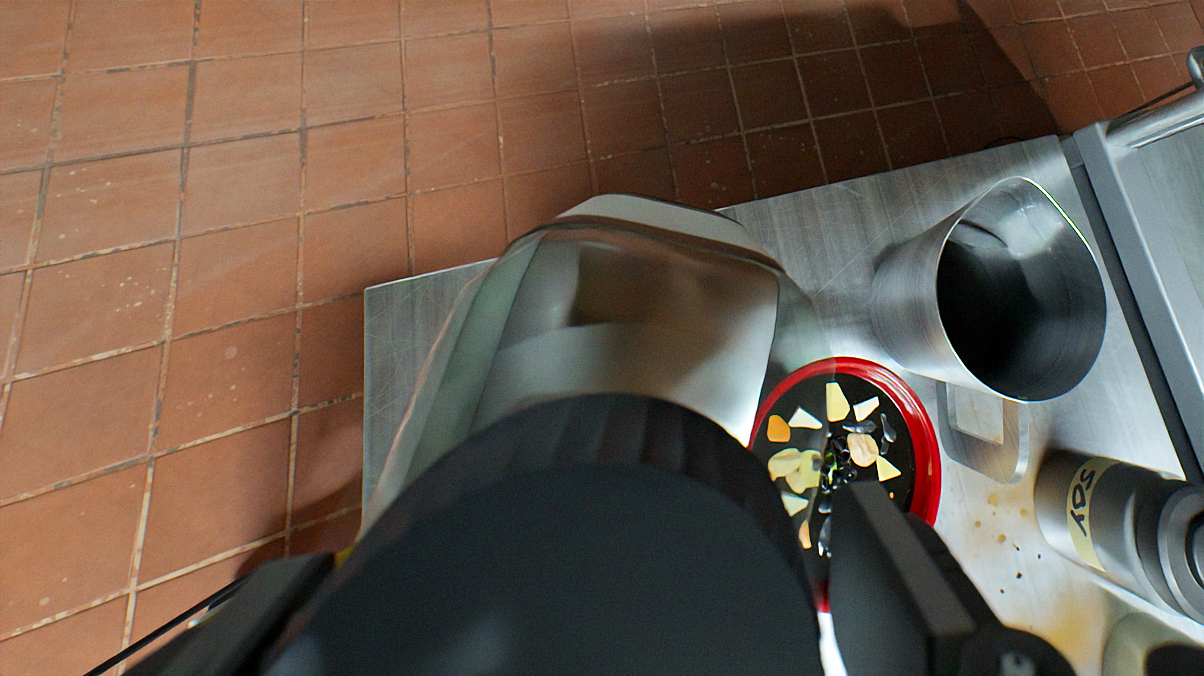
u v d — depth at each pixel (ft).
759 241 1.656
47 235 3.493
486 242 4.003
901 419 1.439
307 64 4.111
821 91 5.034
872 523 0.316
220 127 3.863
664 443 0.271
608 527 0.241
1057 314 1.470
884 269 1.632
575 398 0.296
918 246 1.459
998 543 1.538
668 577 0.243
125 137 3.732
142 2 4.003
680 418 0.293
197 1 4.088
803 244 1.684
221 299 3.565
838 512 0.349
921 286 1.321
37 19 3.840
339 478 3.420
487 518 0.233
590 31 4.705
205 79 3.935
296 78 4.065
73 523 3.146
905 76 5.296
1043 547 1.565
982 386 1.216
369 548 0.229
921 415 1.393
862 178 1.802
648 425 0.278
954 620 0.255
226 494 3.296
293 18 4.191
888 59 5.312
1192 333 1.826
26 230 3.480
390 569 0.225
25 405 3.246
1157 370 1.944
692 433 0.296
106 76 3.819
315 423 3.474
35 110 3.680
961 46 5.563
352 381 3.579
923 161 5.048
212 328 3.516
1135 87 5.930
